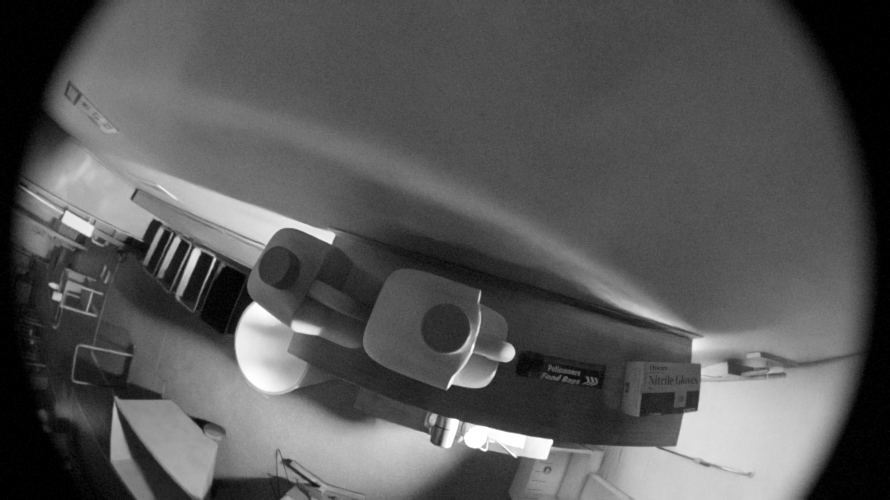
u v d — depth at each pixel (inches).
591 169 7.28
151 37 4.01
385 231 18.29
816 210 2.82
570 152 7.02
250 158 13.26
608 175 7.19
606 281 14.34
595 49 3.90
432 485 62.40
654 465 35.93
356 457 65.27
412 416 41.31
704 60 2.69
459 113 7.10
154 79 6.51
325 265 11.89
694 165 5.13
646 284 12.77
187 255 59.72
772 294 7.43
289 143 10.84
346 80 6.74
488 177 9.57
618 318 19.57
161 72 6.12
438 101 6.87
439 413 17.21
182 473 32.80
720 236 6.76
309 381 49.12
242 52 5.69
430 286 11.18
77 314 70.54
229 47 5.41
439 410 17.30
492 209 11.55
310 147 10.81
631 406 15.53
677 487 26.44
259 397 70.43
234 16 4.23
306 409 70.35
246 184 17.77
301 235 12.37
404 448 67.14
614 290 15.13
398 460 65.53
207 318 54.93
